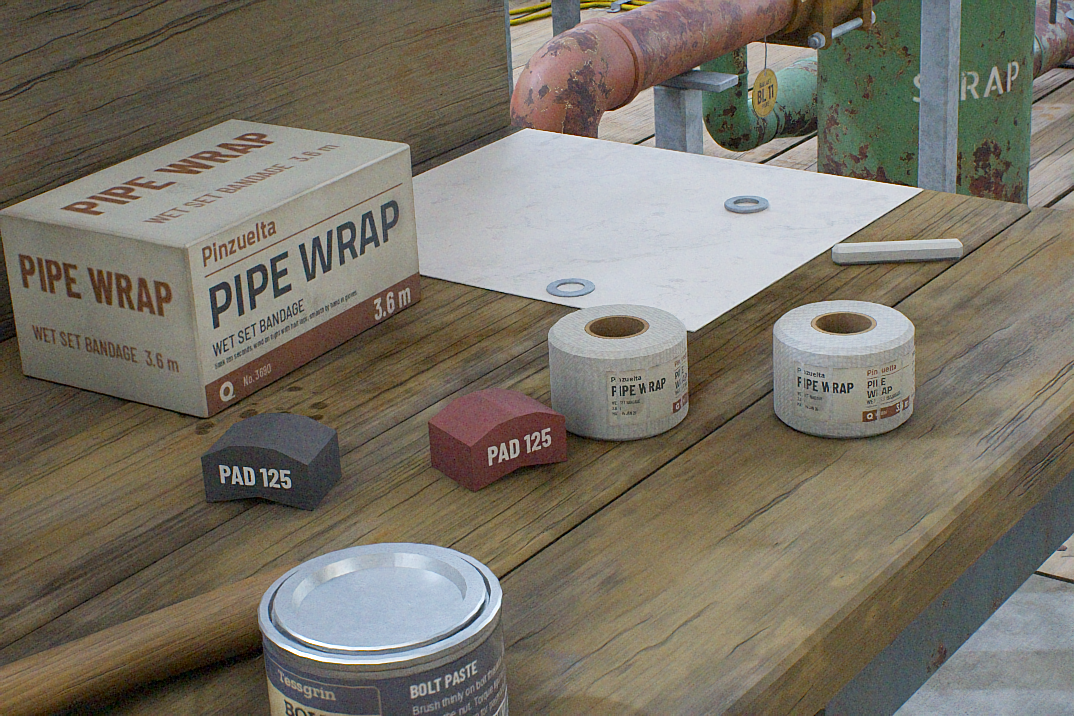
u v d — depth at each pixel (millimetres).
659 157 1518
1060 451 1076
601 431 1066
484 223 1399
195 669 878
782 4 2508
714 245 1335
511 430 1024
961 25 3504
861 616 911
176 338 1109
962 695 2404
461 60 1555
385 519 999
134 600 937
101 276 1125
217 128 1286
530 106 2199
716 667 858
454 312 1251
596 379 1055
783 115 4011
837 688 904
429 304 1265
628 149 1540
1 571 969
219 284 1109
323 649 754
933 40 2971
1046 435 1056
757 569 934
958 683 2428
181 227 1110
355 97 1464
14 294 1170
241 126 1287
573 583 931
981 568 1054
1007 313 1204
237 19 1355
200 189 1171
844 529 965
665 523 980
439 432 1036
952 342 1168
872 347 1040
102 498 1037
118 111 1285
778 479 1018
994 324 1189
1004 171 3644
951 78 2991
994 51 3543
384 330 1229
